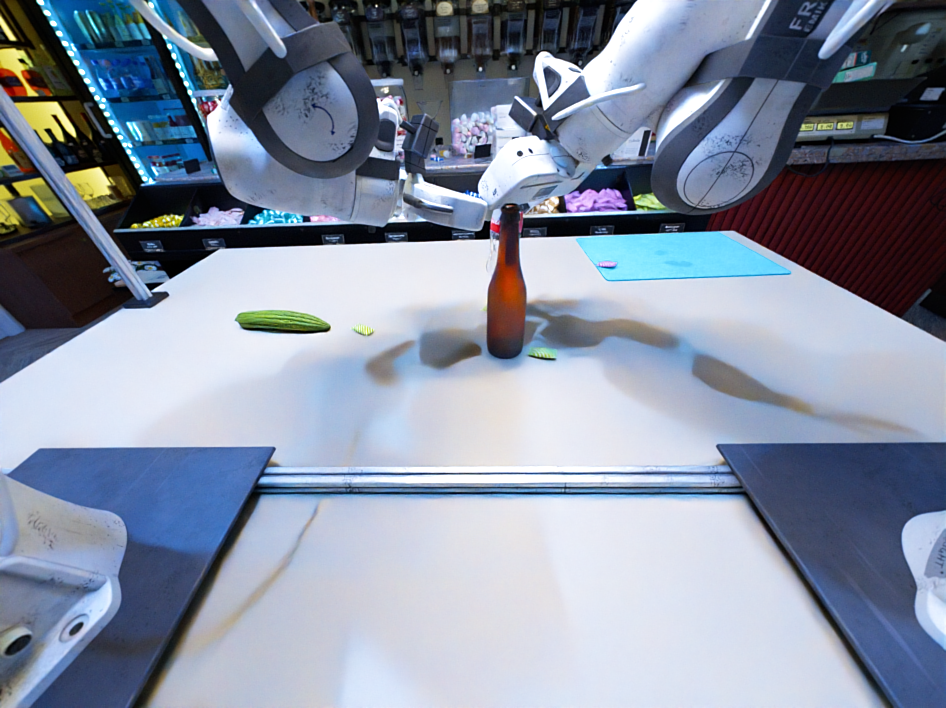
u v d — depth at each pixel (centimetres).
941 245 130.6
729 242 84.8
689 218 98.9
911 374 45.7
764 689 22.8
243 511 34.5
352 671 24.5
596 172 108.0
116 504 33.0
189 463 36.4
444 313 64.1
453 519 32.9
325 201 36.5
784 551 29.4
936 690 20.7
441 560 30.0
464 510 33.6
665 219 99.4
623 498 33.8
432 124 39.0
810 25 21.1
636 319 59.5
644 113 33.9
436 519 33.0
